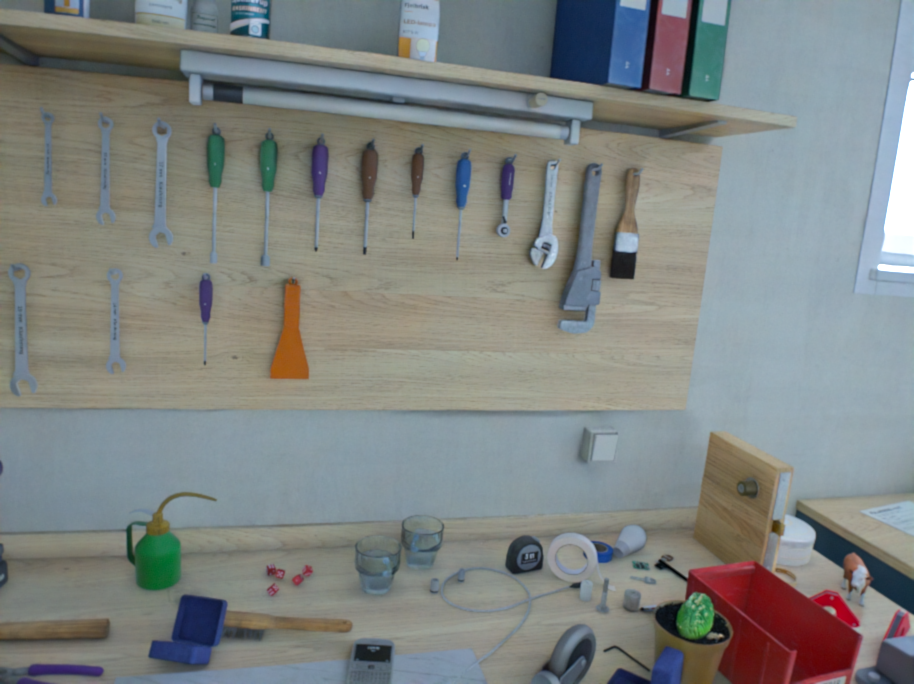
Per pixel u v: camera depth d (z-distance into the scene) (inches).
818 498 66.75
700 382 60.66
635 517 61.09
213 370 48.46
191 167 45.44
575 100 44.26
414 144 48.93
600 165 50.65
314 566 51.09
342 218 48.67
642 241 55.11
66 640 39.95
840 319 63.37
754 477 53.37
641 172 53.89
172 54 39.62
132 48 38.58
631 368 57.18
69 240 44.38
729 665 41.23
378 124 48.01
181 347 47.58
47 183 42.50
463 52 49.66
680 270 56.54
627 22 41.56
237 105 45.40
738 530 54.96
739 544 54.76
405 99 42.92
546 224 51.54
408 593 48.54
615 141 52.81
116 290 44.88
